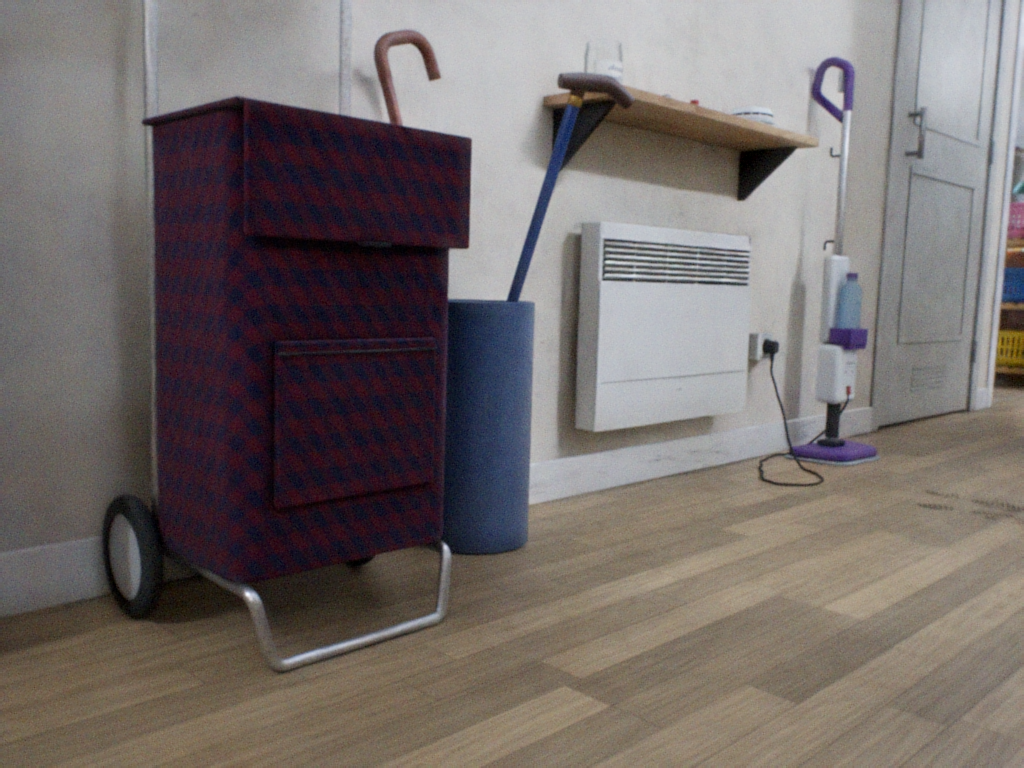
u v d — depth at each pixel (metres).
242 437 1.060
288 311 1.073
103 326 1.304
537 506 1.949
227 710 0.995
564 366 2.003
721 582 1.478
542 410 1.968
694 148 2.257
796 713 1.026
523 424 1.606
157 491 1.244
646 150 2.126
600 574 1.502
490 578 1.465
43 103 1.220
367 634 1.180
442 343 1.246
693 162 2.261
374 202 1.115
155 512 1.247
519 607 1.337
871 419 3.110
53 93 1.227
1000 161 3.753
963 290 3.612
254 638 1.195
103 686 1.044
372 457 1.170
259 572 1.085
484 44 1.748
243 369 1.050
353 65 1.549
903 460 2.616
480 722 0.984
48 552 1.272
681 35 2.174
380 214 1.123
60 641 1.167
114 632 1.201
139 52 1.300
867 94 2.871
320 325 1.106
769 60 2.455
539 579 1.467
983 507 2.060
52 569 1.278
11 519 1.245
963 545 1.740
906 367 3.300
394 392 1.183
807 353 2.770
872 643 1.239
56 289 1.255
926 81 3.168
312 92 1.500
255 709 0.999
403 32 1.485
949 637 1.269
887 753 0.943
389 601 1.347
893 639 1.255
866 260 2.985
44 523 1.275
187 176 1.096
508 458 1.586
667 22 2.132
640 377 2.049
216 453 1.086
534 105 1.858
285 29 1.455
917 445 2.885
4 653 1.126
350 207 1.092
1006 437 3.104
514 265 1.865
